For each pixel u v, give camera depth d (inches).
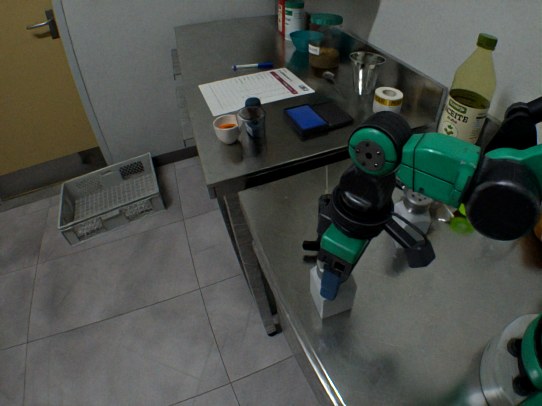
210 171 21.70
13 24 36.43
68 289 40.23
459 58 27.26
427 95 31.13
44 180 55.70
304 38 46.42
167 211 59.41
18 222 47.36
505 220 7.26
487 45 17.92
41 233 47.20
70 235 46.17
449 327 14.35
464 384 11.92
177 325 41.20
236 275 50.75
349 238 10.25
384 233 19.14
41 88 46.22
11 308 33.46
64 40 42.15
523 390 9.88
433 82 29.93
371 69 31.84
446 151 7.79
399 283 16.33
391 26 34.18
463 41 26.26
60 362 30.49
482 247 18.86
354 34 41.17
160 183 65.53
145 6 48.87
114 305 40.82
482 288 16.37
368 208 9.57
